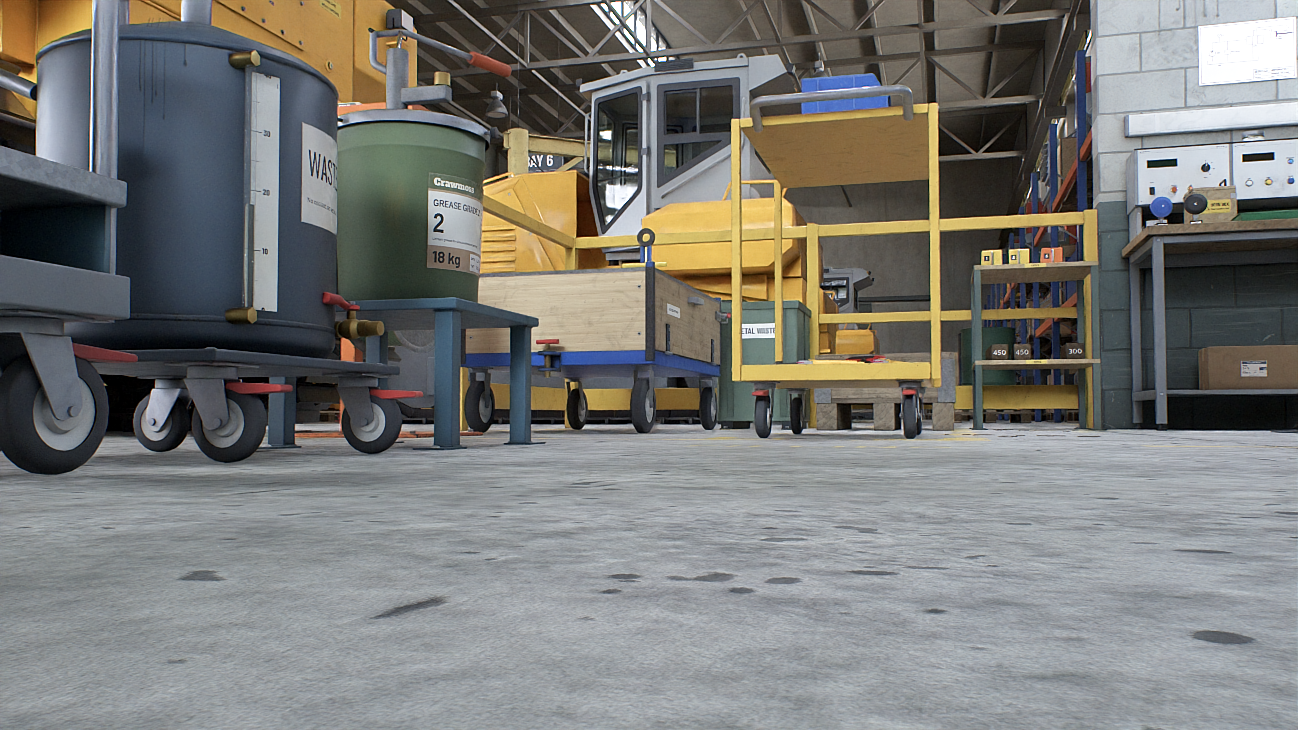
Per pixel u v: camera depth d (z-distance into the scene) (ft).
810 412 18.413
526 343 7.232
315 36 13.114
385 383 7.579
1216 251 16.761
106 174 3.609
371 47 7.034
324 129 5.013
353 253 6.550
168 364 4.246
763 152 10.377
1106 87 17.583
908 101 8.922
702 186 30.830
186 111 4.485
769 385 9.466
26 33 10.182
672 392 19.127
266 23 12.126
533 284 12.787
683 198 30.971
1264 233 14.911
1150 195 16.558
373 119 6.451
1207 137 17.141
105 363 4.370
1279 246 16.299
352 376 5.411
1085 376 17.398
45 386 3.326
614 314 12.492
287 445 6.421
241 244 4.575
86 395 3.527
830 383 10.083
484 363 12.918
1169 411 17.120
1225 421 16.897
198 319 4.463
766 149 10.262
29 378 3.297
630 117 35.481
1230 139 17.050
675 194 31.042
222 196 4.534
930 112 9.040
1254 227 14.829
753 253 28.771
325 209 5.012
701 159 30.859
